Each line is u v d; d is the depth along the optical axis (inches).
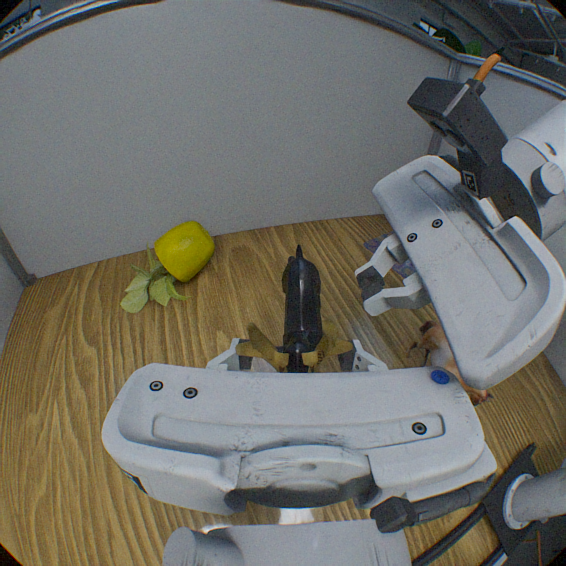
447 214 5.87
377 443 3.69
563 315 16.82
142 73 14.39
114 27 9.92
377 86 22.13
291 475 3.12
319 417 4.24
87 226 21.95
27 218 17.34
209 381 5.02
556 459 10.17
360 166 29.84
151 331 19.70
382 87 22.33
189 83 16.84
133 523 8.90
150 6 9.84
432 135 29.12
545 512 4.93
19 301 19.38
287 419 4.20
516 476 9.99
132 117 16.91
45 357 15.78
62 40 8.11
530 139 3.54
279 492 3.23
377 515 1.98
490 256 4.43
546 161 3.23
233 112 20.41
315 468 3.03
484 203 4.55
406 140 28.78
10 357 14.49
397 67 20.58
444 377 4.95
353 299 24.11
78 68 11.03
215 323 21.00
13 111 9.68
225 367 5.92
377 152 29.00
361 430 4.00
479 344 3.77
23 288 20.78
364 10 14.18
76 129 14.91
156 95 16.44
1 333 15.10
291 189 29.13
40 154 14.29
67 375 15.26
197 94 17.89
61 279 22.69
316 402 4.59
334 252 29.14
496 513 8.30
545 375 17.33
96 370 16.25
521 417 14.50
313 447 3.12
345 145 26.99
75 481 9.62
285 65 18.30
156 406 4.19
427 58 19.92
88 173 18.39
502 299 3.78
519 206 4.51
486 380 3.54
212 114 19.84
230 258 27.06
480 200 4.62
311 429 4.08
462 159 4.61
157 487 3.02
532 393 16.07
